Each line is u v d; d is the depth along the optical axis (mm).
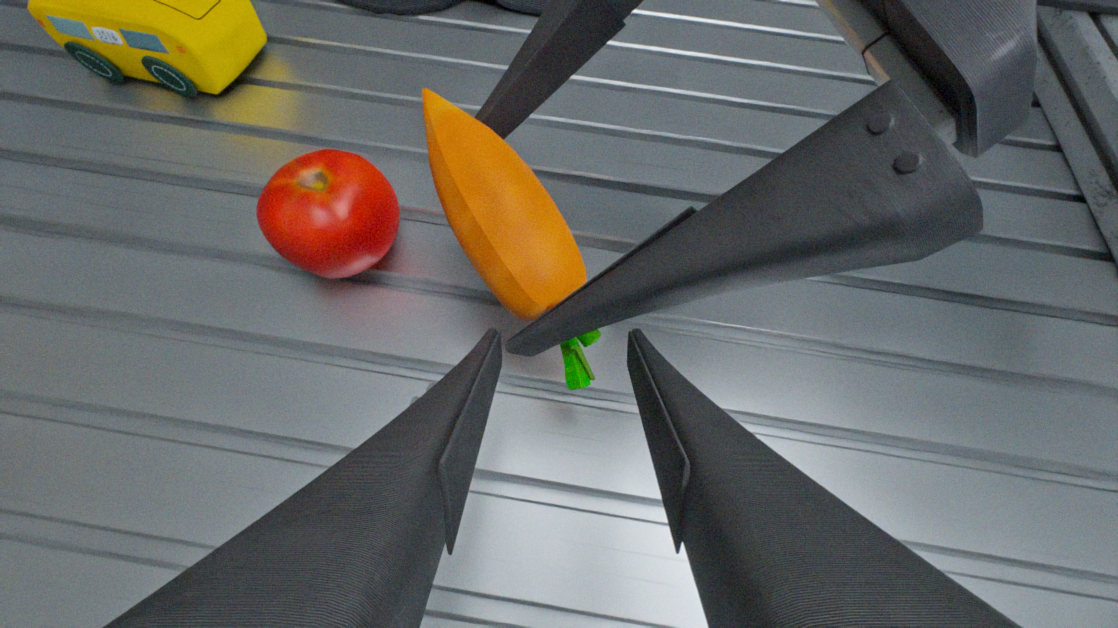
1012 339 263
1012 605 202
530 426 229
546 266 172
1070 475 241
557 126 336
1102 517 220
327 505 73
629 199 299
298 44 365
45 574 192
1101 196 305
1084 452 235
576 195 299
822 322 263
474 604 204
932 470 227
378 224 234
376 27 371
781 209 109
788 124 339
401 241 276
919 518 216
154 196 284
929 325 265
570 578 199
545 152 315
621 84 354
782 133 334
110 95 323
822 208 103
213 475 212
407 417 101
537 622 202
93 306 248
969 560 220
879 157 97
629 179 307
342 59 351
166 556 207
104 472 211
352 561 63
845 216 100
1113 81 311
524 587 197
